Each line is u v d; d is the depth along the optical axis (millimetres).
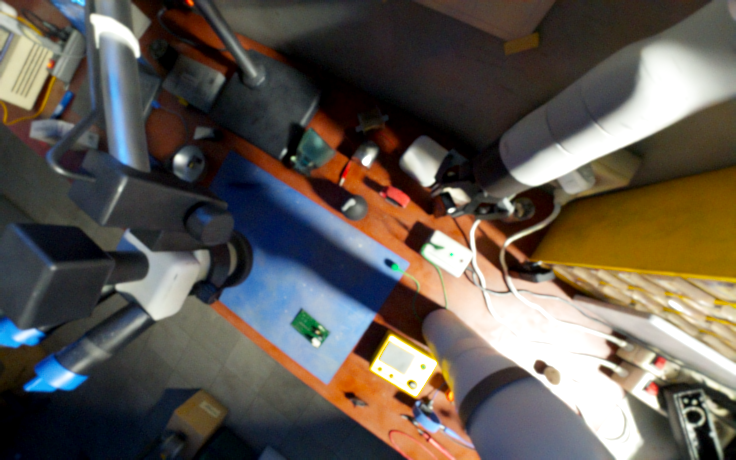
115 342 172
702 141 200
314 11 345
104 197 133
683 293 219
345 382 463
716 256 176
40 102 645
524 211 391
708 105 116
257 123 475
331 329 468
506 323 411
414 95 399
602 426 383
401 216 455
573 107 149
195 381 1396
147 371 1461
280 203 494
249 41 524
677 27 118
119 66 157
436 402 433
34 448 1637
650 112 121
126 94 158
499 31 222
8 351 1482
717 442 304
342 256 469
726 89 110
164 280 195
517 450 140
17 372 1500
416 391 406
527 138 186
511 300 416
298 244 484
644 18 157
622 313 306
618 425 378
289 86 466
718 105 173
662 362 331
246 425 1330
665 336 284
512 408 166
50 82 640
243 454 1257
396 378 412
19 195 1733
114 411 1504
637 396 350
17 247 121
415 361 408
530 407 158
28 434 1651
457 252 405
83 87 589
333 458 1237
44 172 1688
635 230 254
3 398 1500
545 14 188
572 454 122
